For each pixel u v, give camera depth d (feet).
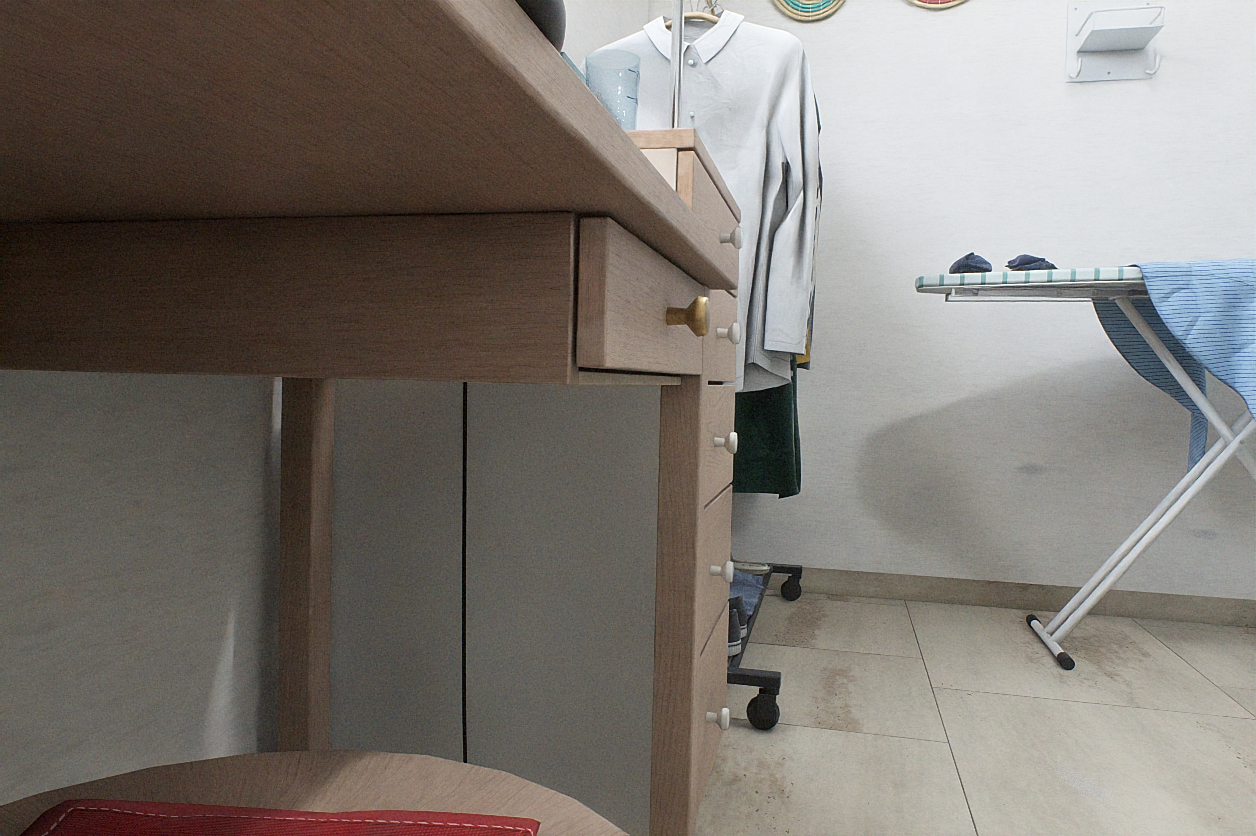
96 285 1.810
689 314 2.070
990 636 7.197
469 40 0.789
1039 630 7.162
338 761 1.289
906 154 8.260
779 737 5.032
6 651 2.149
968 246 8.152
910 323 8.288
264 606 3.122
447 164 1.252
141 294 1.785
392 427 3.394
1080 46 7.748
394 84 0.912
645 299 1.867
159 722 2.649
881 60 8.293
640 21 8.452
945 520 8.257
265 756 1.297
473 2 0.773
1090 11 7.854
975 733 5.162
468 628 3.340
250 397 3.012
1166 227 7.765
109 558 2.446
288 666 3.039
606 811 3.229
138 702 2.566
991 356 8.128
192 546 2.762
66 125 1.099
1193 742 5.110
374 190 1.442
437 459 3.354
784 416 6.364
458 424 3.330
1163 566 7.835
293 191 1.466
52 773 2.288
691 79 5.610
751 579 7.127
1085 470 7.965
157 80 0.919
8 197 1.581
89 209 1.681
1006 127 8.052
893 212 8.300
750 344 5.590
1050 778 4.588
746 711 5.158
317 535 3.037
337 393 3.446
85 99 0.990
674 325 2.204
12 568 2.158
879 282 8.345
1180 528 7.796
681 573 2.708
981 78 8.091
